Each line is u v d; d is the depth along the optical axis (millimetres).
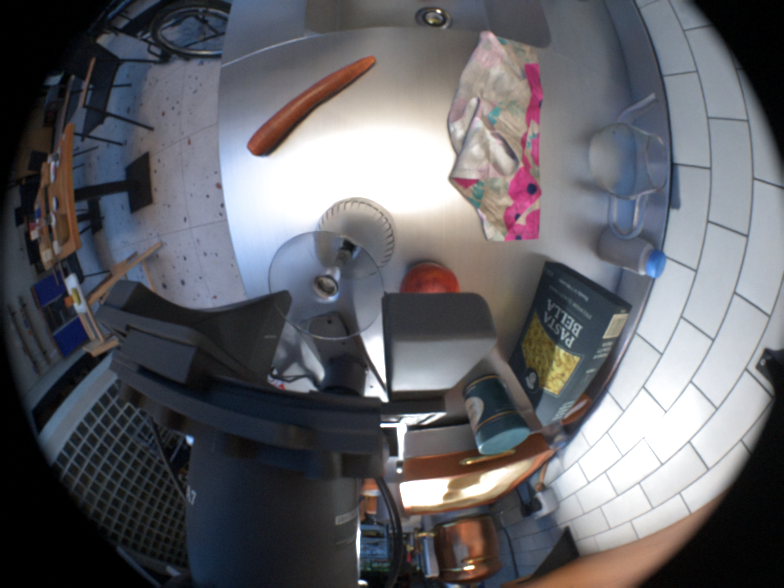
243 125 201
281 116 183
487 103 184
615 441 235
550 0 126
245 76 176
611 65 159
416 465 310
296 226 251
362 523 3554
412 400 73
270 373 341
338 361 297
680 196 151
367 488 410
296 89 192
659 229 200
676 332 167
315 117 207
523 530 395
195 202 1033
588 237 267
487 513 463
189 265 1177
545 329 262
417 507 412
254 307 107
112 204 922
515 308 304
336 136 217
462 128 202
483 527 402
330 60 181
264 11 137
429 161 231
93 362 1400
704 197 106
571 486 301
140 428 1289
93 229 937
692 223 137
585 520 193
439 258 272
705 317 114
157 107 738
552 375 230
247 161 218
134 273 1169
